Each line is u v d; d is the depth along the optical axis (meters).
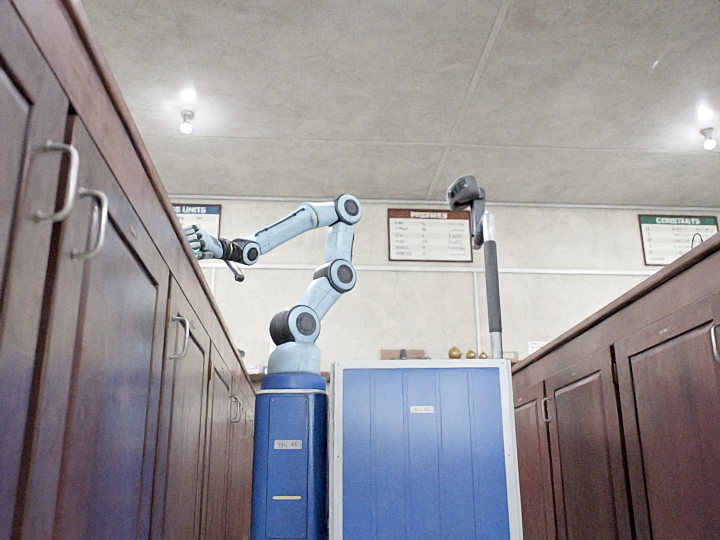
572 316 6.377
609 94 4.878
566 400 2.466
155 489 1.307
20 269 0.678
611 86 4.783
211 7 3.987
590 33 4.236
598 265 6.545
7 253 0.663
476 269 6.424
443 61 4.496
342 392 1.863
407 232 6.491
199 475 1.830
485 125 5.270
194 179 6.115
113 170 1.002
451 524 1.763
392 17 4.082
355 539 1.756
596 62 4.519
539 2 3.968
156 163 5.820
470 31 4.210
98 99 0.926
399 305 6.284
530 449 2.856
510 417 1.836
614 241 6.630
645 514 1.883
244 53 4.399
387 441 1.826
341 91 4.817
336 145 5.549
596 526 2.196
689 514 1.665
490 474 1.797
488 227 2.006
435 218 6.553
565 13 4.060
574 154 5.724
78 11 0.817
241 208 6.445
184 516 1.609
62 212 0.719
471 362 1.880
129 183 1.091
